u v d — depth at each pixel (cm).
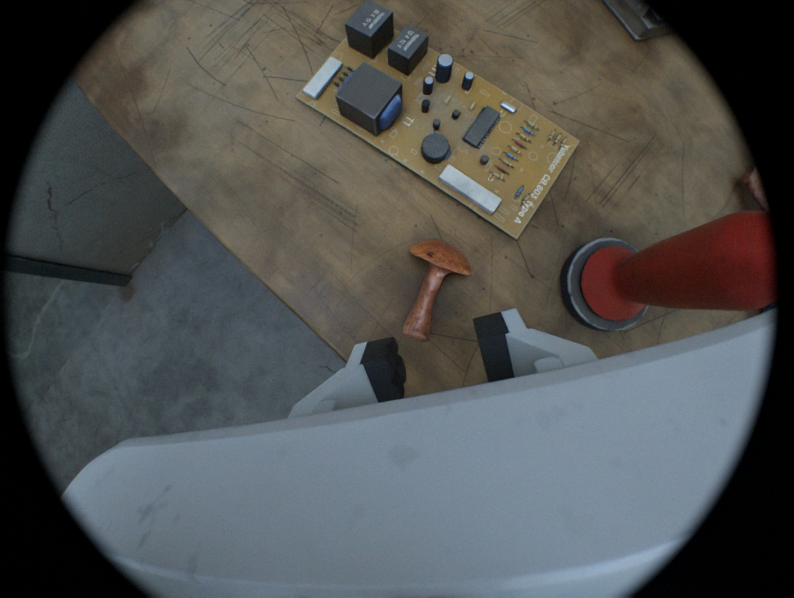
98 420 105.8
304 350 105.8
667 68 20.8
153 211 97.9
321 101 20.5
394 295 20.1
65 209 71.6
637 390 5.1
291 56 21.4
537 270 20.0
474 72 21.0
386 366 10.6
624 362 5.8
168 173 21.1
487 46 21.1
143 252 106.7
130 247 100.1
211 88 21.4
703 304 11.3
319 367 105.3
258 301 107.2
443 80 20.1
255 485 5.9
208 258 108.7
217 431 8.1
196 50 21.7
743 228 9.0
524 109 20.1
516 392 6.1
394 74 20.5
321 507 5.1
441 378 19.7
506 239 20.2
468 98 20.3
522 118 20.1
